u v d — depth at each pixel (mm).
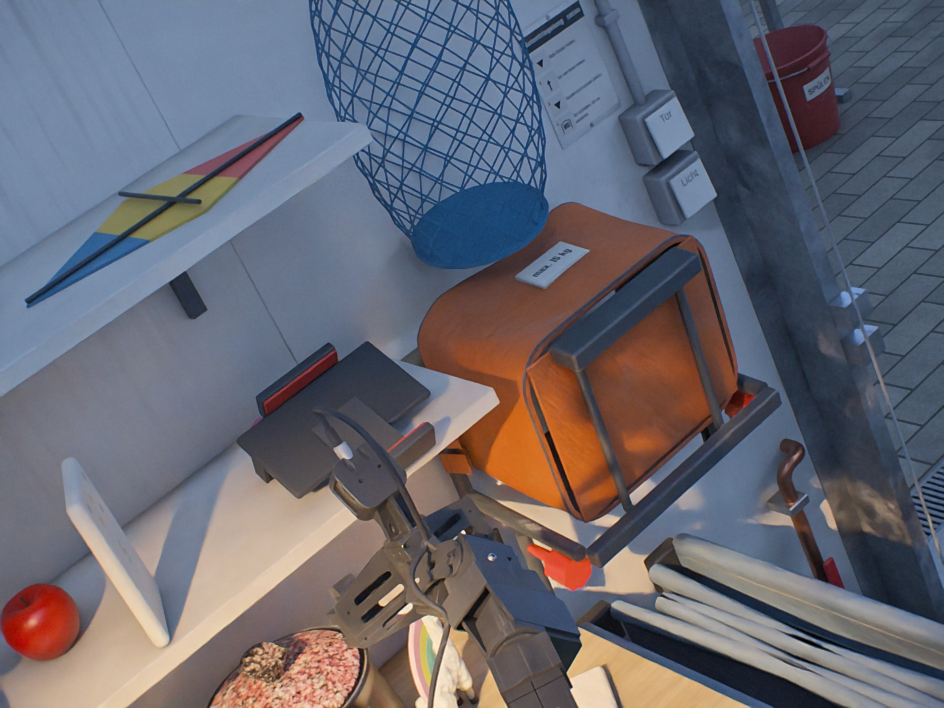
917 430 3216
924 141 4306
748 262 2155
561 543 1756
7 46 1522
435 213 1822
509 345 1668
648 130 1964
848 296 2120
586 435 1717
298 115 1546
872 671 1707
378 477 1195
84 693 1419
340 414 1137
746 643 1827
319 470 1532
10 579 1608
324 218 1758
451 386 1633
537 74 1897
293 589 1811
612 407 1731
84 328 1328
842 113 4680
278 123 1576
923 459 3128
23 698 1455
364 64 1757
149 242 1418
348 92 1725
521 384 1648
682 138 1982
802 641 1791
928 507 3005
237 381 1726
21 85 1536
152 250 1396
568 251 1749
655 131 1958
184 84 1635
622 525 1743
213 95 1656
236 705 1638
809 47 4632
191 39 1632
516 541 1995
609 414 1731
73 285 1404
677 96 2032
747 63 1968
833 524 2352
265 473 1601
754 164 2058
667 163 2022
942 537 2910
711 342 1809
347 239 1780
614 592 2109
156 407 1674
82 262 1426
